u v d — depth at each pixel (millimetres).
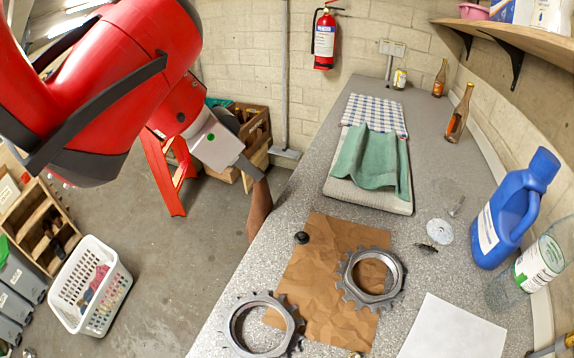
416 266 346
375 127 703
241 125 1690
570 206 207
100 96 85
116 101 101
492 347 192
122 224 1364
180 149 1581
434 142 682
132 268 1107
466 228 403
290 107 1579
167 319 907
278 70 1431
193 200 1623
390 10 963
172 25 120
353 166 482
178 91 217
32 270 658
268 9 1177
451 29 886
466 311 260
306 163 570
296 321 273
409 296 302
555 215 251
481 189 501
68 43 86
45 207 836
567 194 223
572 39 83
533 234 308
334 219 433
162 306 961
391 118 768
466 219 423
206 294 1069
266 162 1912
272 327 270
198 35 145
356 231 411
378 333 259
